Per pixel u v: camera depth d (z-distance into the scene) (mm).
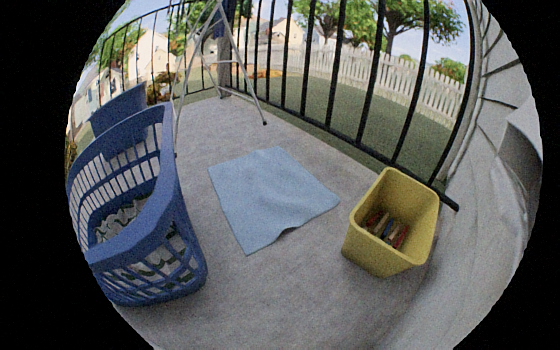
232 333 150
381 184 371
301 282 264
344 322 191
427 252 185
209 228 333
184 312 151
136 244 59
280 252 315
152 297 113
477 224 164
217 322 162
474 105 366
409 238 306
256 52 704
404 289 233
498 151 58
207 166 509
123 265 57
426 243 206
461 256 156
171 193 102
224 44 927
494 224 99
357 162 598
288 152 613
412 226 341
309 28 439
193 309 166
